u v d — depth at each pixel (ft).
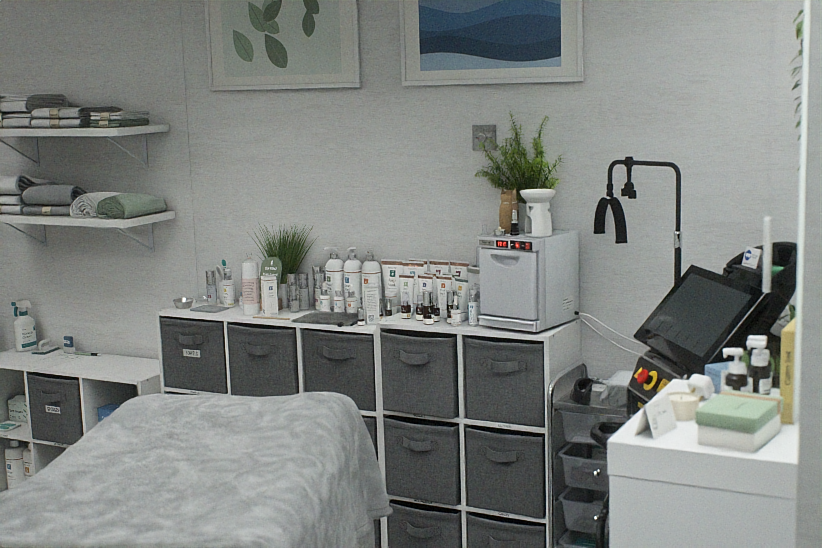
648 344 10.178
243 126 14.304
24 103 14.738
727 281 9.794
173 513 8.472
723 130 11.640
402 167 13.381
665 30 11.742
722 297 9.684
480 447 12.337
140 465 9.456
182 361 14.118
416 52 13.008
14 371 16.427
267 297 13.634
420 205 13.354
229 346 13.722
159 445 9.928
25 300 16.227
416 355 12.396
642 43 11.870
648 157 12.037
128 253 15.493
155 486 9.025
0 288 16.710
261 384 13.569
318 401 10.780
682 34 11.670
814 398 5.664
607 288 12.478
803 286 5.601
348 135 13.640
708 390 8.367
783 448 7.317
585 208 12.443
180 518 8.354
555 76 12.307
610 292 12.470
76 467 9.448
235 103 14.303
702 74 11.644
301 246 14.120
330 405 10.654
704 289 10.020
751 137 11.526
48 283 16.258
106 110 14.774
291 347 13.301
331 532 9.556
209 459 9.550
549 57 12.303
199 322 13.884
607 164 12.251
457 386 12.443
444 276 12.824
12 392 16.414
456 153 13.036
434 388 12.448
